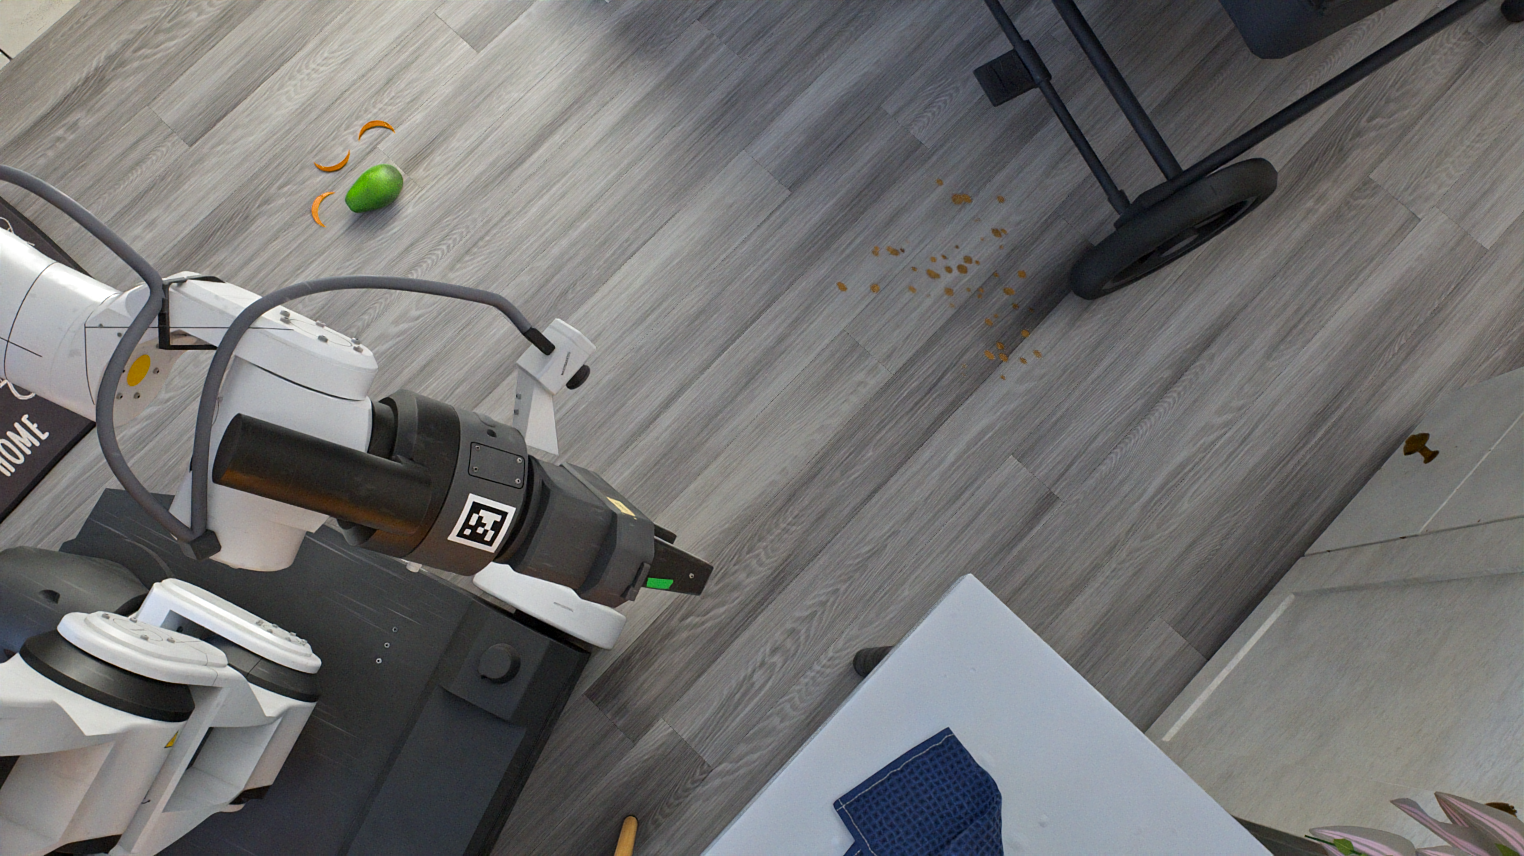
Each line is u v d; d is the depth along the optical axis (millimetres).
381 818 1416
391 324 1724
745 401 1701
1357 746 1070
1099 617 1644
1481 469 1312
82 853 963
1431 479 1413
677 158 1768
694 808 1601
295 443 555
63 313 584
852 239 1744
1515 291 1726
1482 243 1739
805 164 1766
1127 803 883
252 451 541
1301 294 1726
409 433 612
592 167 1766
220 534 584
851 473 1682
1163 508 1671
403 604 1483
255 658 1306
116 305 579
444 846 1410
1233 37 1800
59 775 907
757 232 1747
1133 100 1557
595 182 1762
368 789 1443
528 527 658
